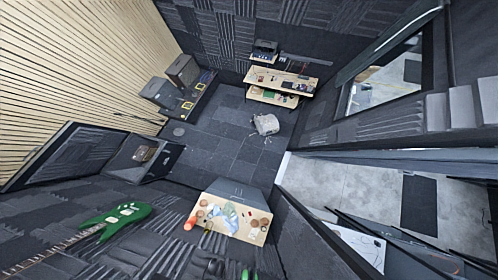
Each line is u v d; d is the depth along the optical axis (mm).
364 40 1148
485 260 1630
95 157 1324
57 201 936
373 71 2259
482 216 1849
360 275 507
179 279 660
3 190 847
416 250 1241
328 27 1105
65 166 1099
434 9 654
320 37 1226
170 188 1725
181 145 2029
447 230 1797
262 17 1173
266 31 1312
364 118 819
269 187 1988
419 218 1842
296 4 1012
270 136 2254
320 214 1657
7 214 747
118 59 1236
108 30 1084
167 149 1714
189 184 2009
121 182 1475
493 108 375
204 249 875
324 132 1198
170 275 657
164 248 800
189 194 1704
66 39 907
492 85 397
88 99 1179
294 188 1984
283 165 2093
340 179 2023
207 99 2346
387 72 2703
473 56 482
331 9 987
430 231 1791
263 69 1777
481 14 514
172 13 1373
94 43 1060
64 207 902
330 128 1158
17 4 706
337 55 1357
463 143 434
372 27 1021
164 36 1560
